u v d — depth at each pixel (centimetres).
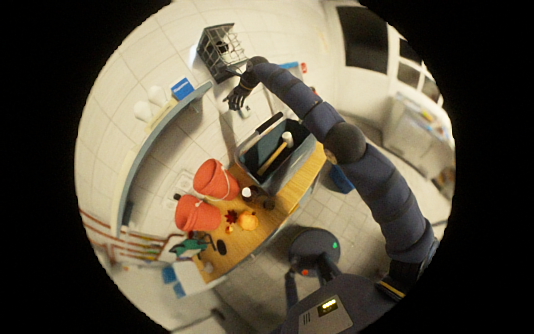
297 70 50.8
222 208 47.2
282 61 44.0
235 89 25.8
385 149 89.5
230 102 33.9
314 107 14.9
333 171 104.4
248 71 17.6
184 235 48.0
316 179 75.8
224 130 48.2
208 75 26.9
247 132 59.7
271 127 71.4
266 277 71.6
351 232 69.3
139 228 22.2
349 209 84.6
